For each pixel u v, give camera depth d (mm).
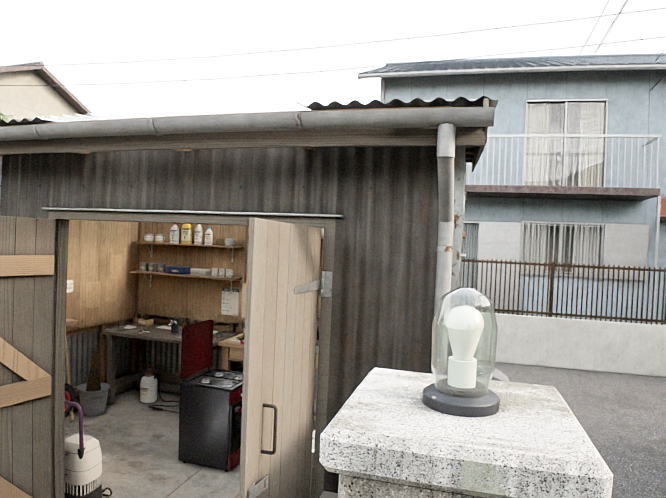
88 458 2885
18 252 2300
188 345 3898
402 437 590
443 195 1752
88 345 5038
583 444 581
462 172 1928
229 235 5308
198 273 5215
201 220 2255
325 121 1691
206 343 4168
